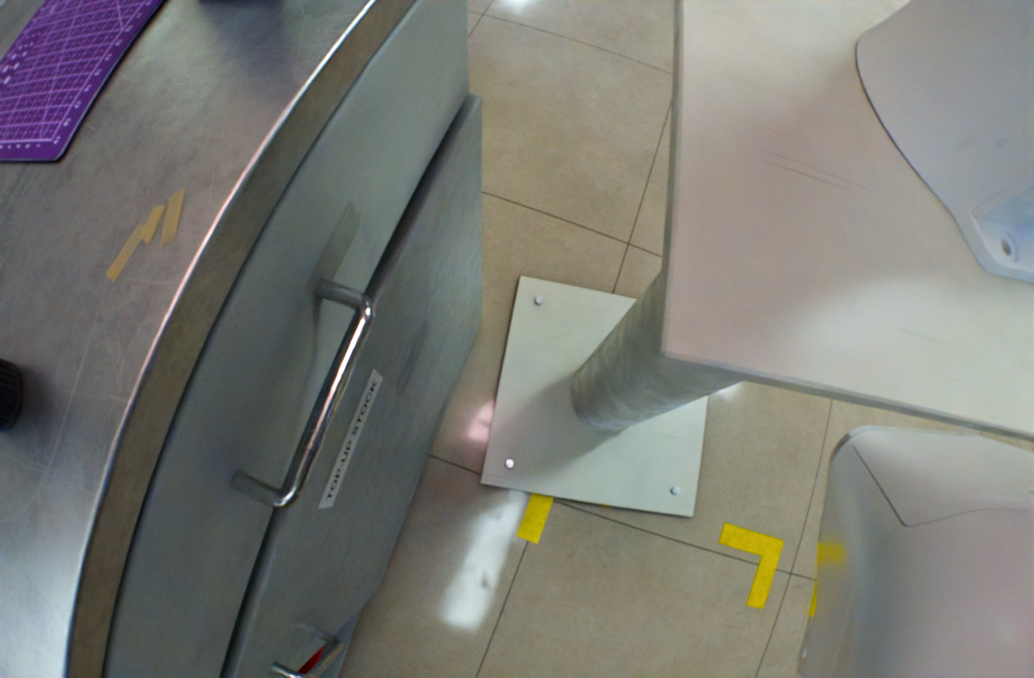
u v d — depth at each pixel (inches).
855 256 6.84
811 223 6.90
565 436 40.85
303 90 6.83
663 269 6.82
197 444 7.46
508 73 49.77
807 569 39.87
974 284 7.00
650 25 53.40
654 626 38.09
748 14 8.01
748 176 6.99
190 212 6.21
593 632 37.72
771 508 41.01
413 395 23.75
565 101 49.31
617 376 27.73
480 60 50.01
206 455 7.83
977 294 6.96
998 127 5.58
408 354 19.87
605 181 47.23
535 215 45.81
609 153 48.07
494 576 38.33
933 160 7.02
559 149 47.75
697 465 41.00
